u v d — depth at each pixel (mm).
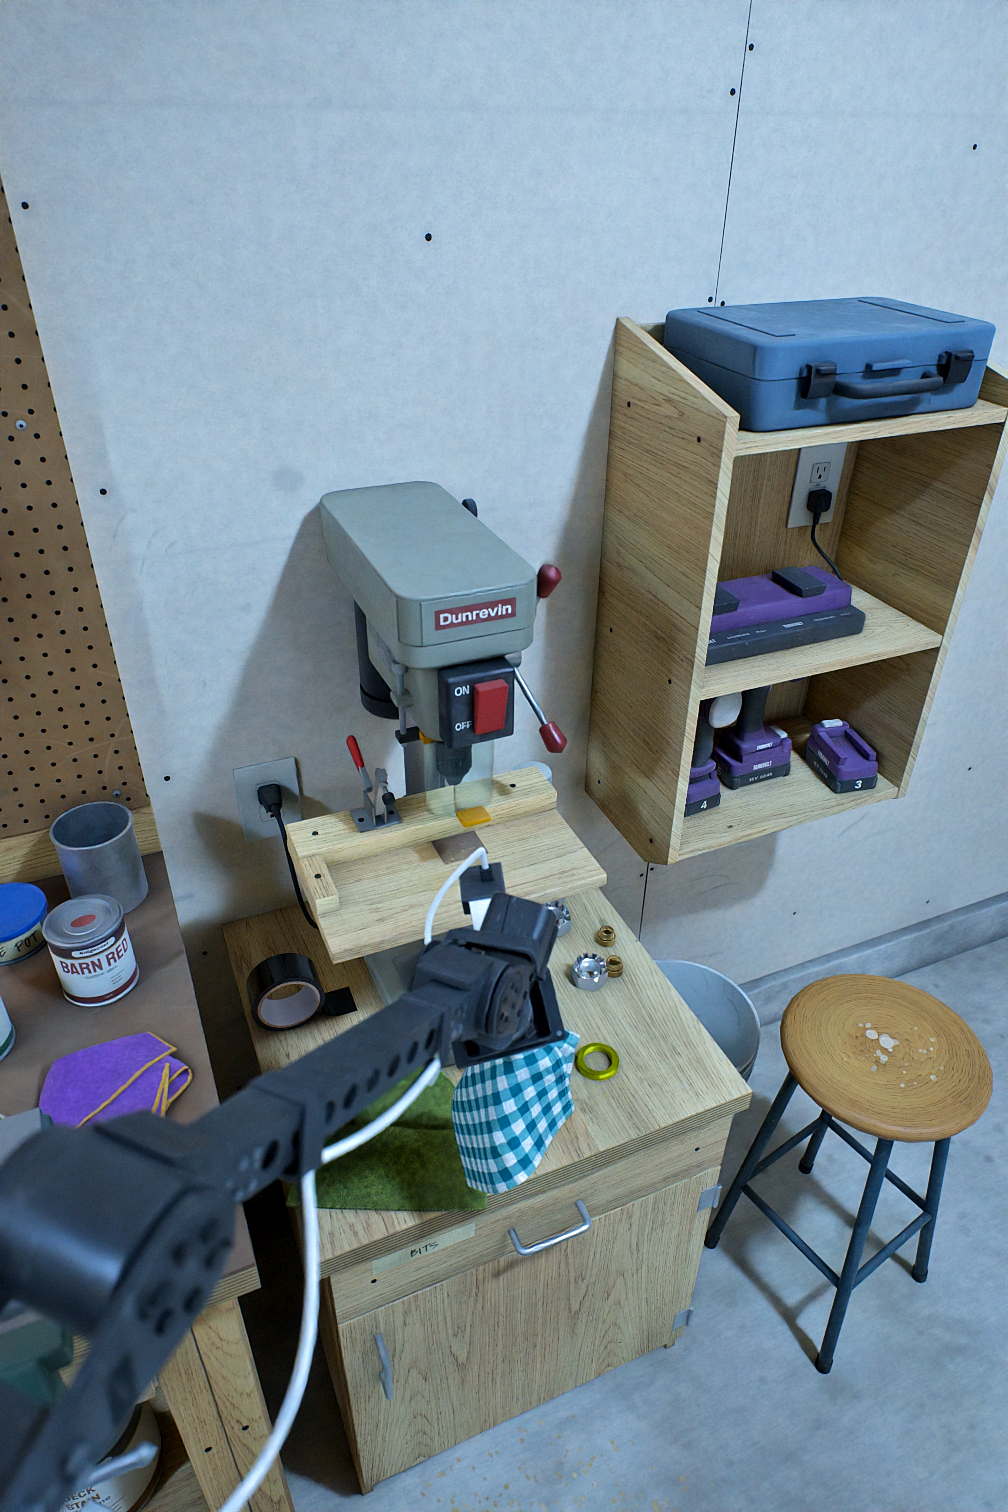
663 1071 1314
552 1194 1242
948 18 1256
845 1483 1545
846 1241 1873
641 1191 1333
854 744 1642
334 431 1213
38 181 969
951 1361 1697
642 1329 1573
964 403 1265
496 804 1288
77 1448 342
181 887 1473
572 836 1283
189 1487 1352
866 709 1654
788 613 1432
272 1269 1811
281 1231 1872
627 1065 1321
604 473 1398
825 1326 1742
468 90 1079
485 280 1192
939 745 2061
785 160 1266
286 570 1281
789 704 1788
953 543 1412
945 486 1403
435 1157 1191
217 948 1562
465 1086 1073
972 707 2038
